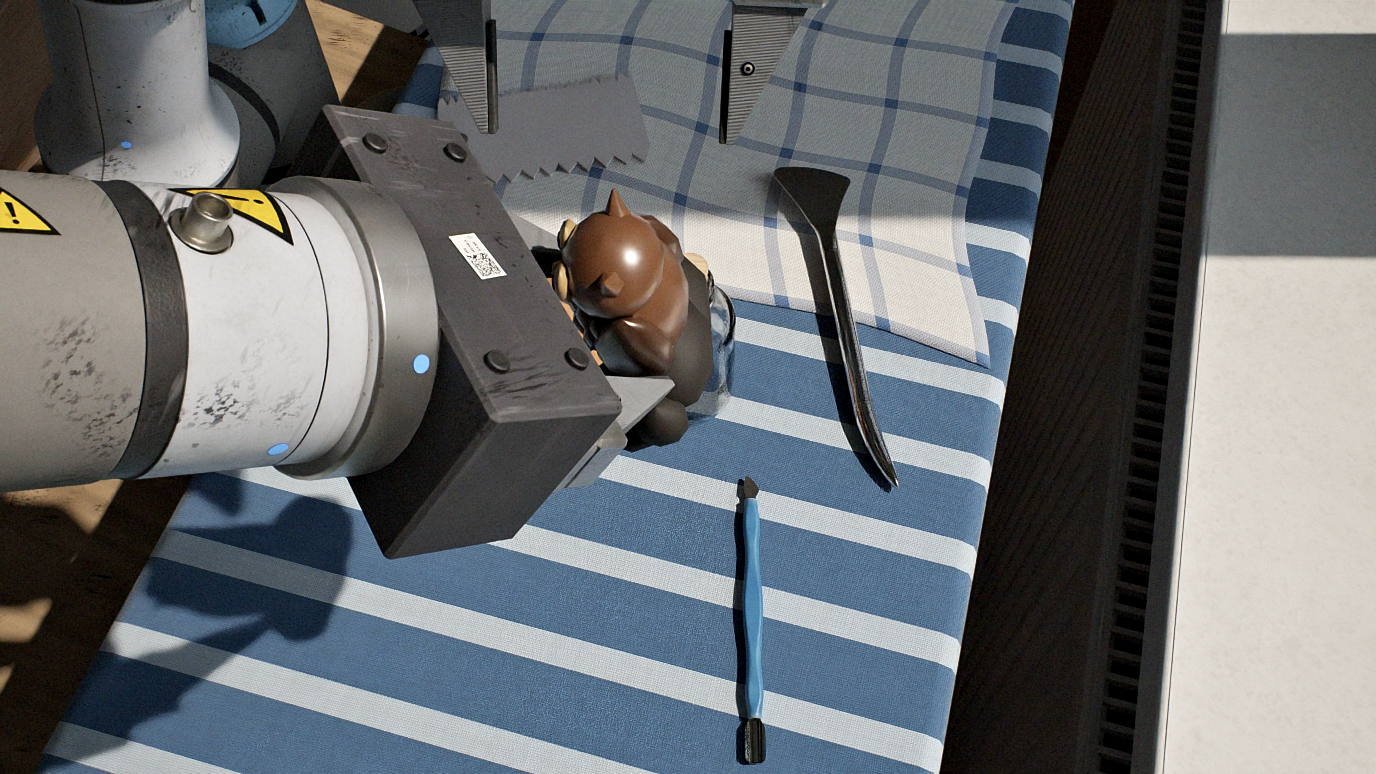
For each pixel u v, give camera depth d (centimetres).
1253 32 76.0
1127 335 81.0
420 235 29.6
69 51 51.4
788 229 64.6
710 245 64.1
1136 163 93.1
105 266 23.2
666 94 69.5
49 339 22.2
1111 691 69.2
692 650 53.1
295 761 50.8
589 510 56.5
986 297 62.5
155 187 25.6
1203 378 63.4
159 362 23.8
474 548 55.5
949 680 52.7
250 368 25.2
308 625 53.7
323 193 28.1
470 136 67.6
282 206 27.2
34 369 22.1
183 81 54.4
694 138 67.9
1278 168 70.5
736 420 58.9
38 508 73.2
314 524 56.2
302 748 51.0
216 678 52.5
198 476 57.6
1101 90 125.6
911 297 62.3
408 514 29.2
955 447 58.1
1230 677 55.5
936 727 51.6
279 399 26.0
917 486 57.1
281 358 25.7
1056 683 77.3
